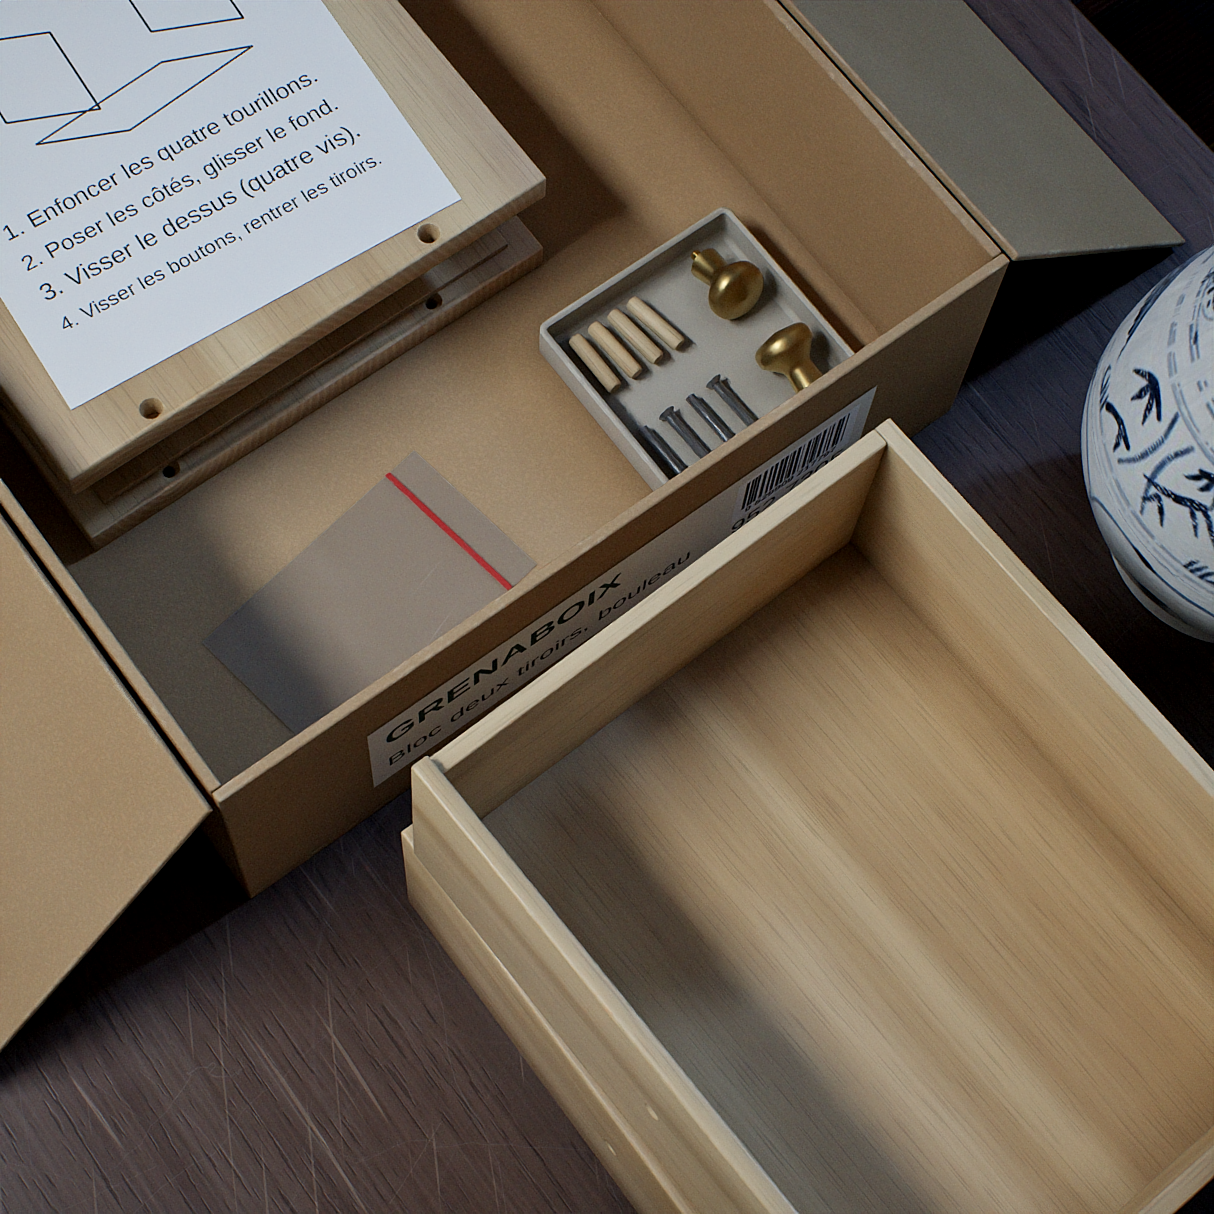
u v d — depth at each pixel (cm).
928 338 78.0
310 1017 78.0
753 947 71.2
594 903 71.4
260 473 84.3
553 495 84.5
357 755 74.3
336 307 80.3
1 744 73.4
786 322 87.0
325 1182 76.1
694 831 72.4
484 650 74.1
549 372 86.2
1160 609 83.5
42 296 79.9
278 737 80.9
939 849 72.7
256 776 69.9
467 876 67.4
